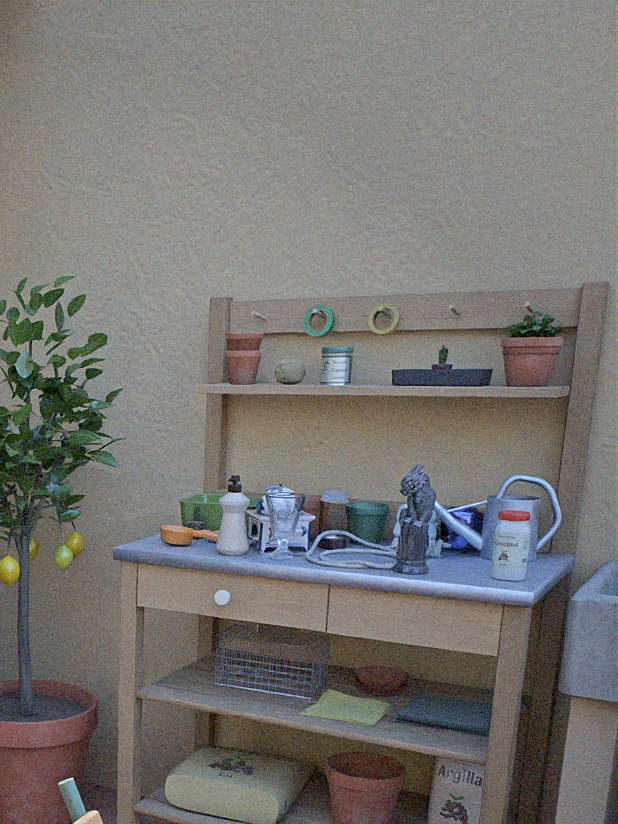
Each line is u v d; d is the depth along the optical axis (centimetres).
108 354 304.7
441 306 249.1
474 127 239.6
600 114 225.6
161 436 300.8
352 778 249.5
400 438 263.7
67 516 280.0
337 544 250.2
